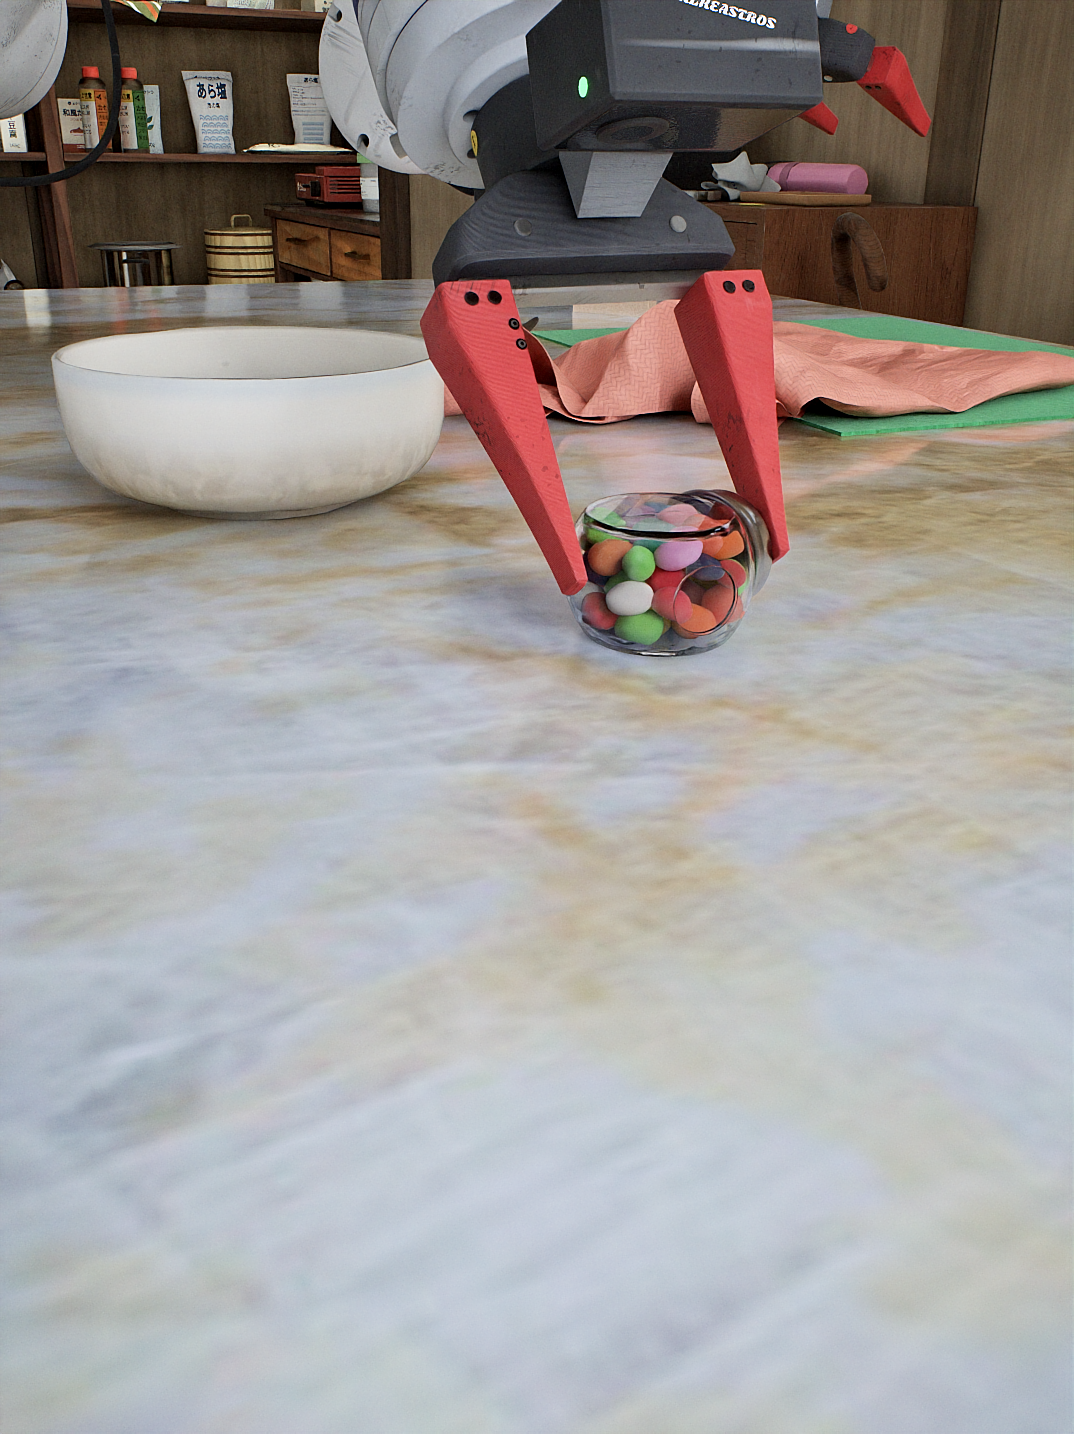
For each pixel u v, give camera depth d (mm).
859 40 847
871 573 468
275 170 4155
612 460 637
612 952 244
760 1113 204
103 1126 200
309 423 482
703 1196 187
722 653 392
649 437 690
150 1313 168
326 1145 196
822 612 428
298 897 261
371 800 301
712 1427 153
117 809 295
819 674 377
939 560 484
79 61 3824
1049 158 1716
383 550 489
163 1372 159
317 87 4008
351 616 420
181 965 239
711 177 2183
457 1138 198
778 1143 198
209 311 1209
